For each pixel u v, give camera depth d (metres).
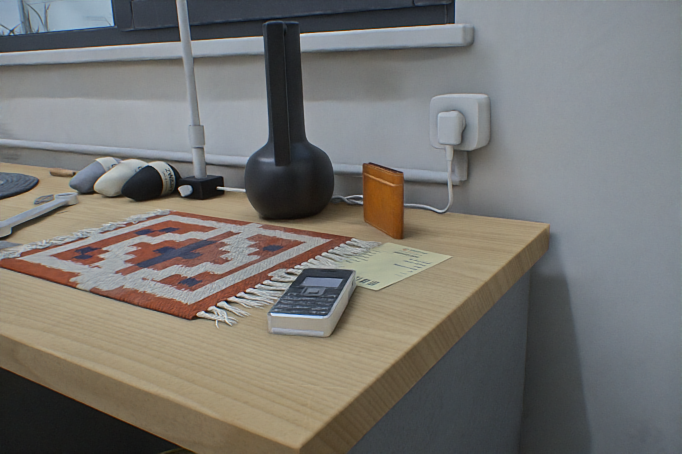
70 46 1.535
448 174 0.898
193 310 0.586
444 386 0.655
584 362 0.921
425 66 0.943
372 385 0.455
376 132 1.019
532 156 0.887
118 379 0.473
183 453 1.172
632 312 0.865
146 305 0.605
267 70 0.898
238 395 0.441
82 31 1.495
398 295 0.619
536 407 0.983
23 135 1.597
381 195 0.835
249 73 1.135
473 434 0.762
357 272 0.690
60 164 1.538
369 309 0.587
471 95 0.877
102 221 0.960
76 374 0.505
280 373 0.471
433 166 0.977
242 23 1.222
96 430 1.135
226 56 1.155
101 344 0.530
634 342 0.873
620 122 0.813
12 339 0.552
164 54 1.195
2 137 1.655
